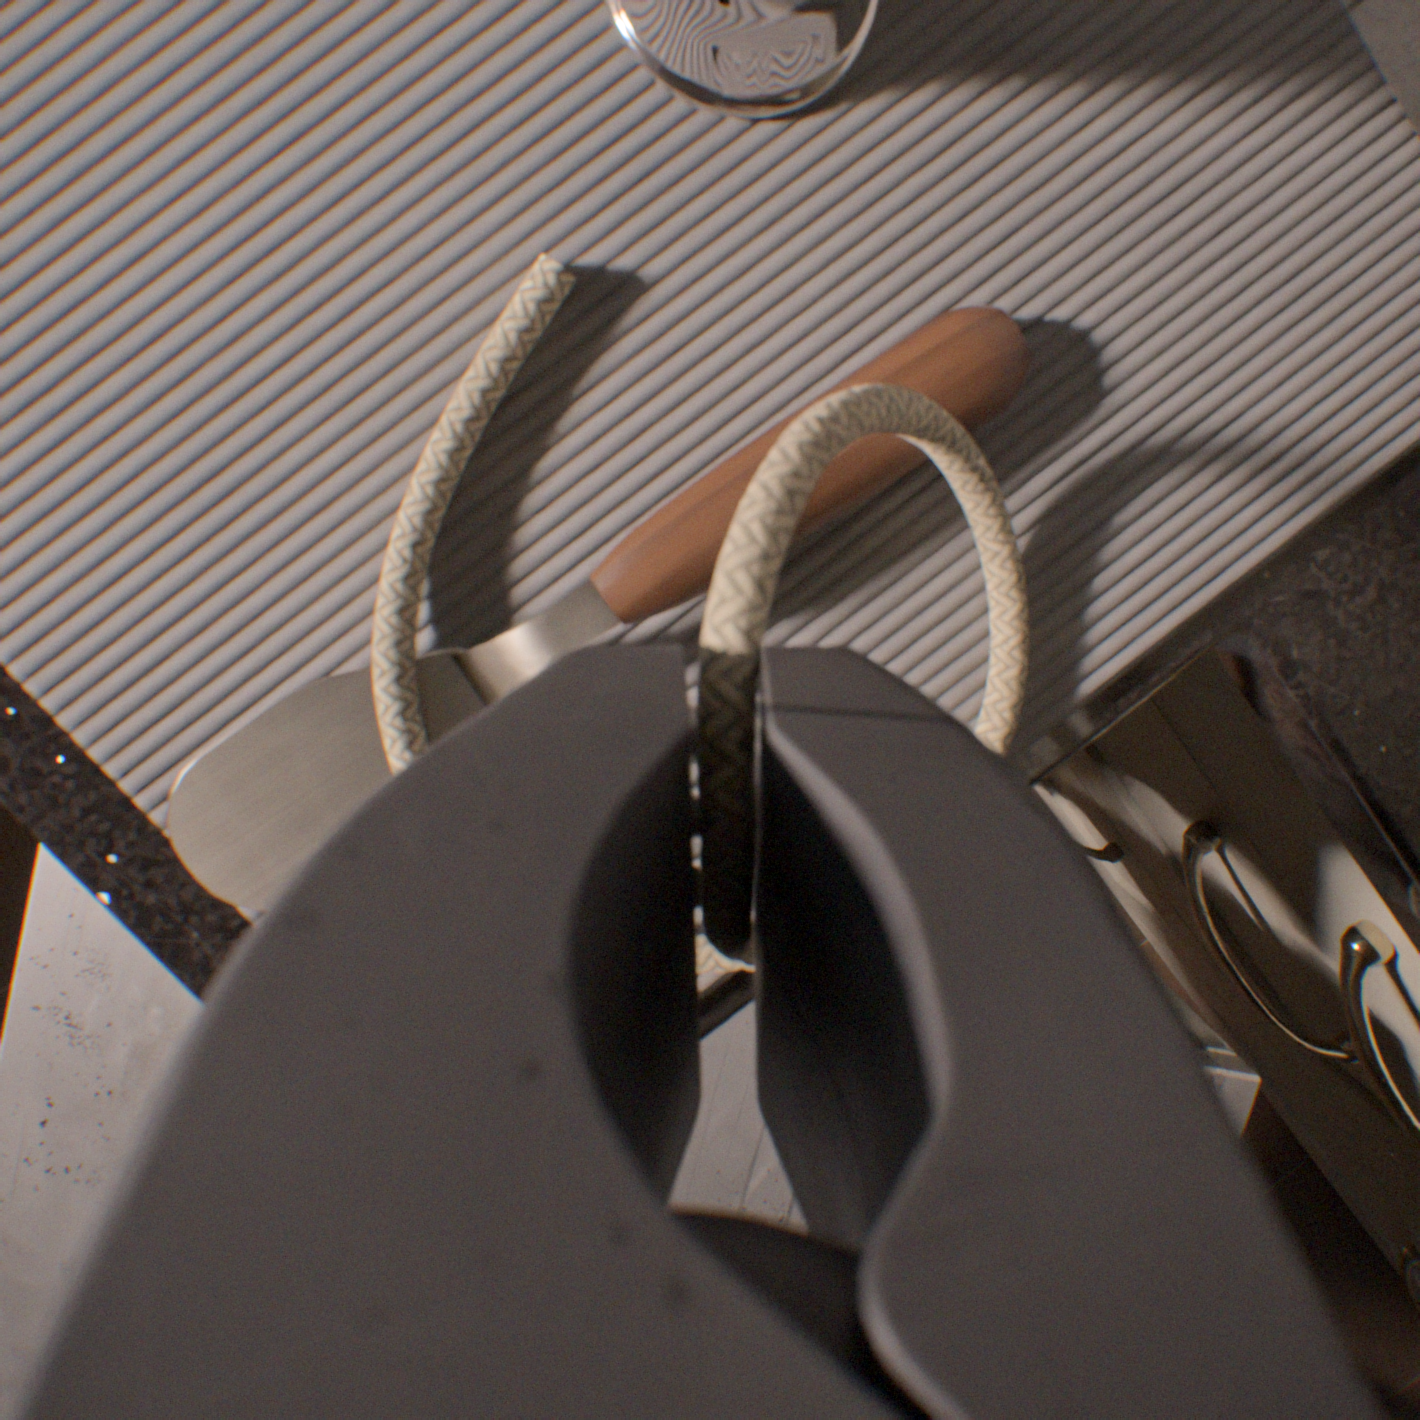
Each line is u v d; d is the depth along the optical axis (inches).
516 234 7.00
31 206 6.61
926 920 2.57
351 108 6.76
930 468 7.58
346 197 6.84
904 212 7.30
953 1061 2.18
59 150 6.59
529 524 7.29
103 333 6.77
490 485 7.22
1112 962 2.45
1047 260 7.47
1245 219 7.61
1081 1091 2.12
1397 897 9.53
